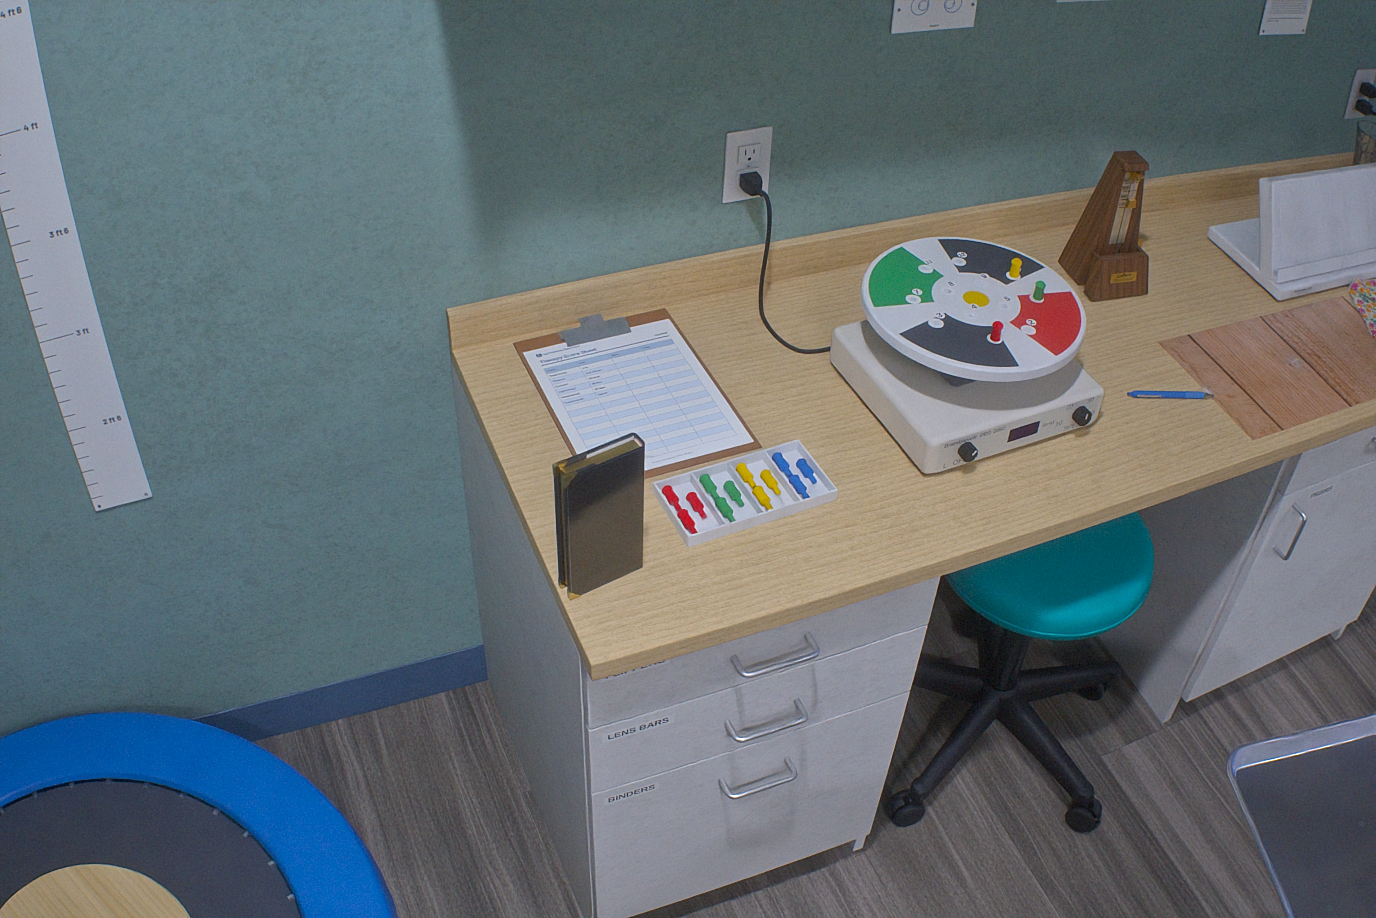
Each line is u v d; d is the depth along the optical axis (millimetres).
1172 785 2142
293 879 1725
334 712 2201
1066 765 2060
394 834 2051
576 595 1453
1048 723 2250
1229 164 2165
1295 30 1995
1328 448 1796
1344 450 1825
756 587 1475
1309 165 2225
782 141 1782
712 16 1606
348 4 1409
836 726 1716
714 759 1652
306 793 1835
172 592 1885
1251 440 1691
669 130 1701
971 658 2362
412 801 2101
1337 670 2331
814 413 1702
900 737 2228
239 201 1521
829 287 1915
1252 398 1760
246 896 1717
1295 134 2182
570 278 1802
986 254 1724
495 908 1958
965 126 1884
